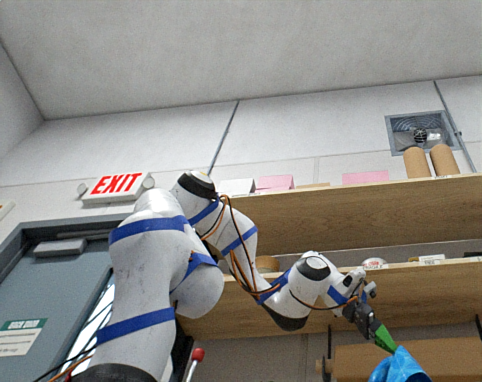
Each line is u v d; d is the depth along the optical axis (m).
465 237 1.713
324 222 1.672
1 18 2.803
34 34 2.859
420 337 1.426
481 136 2.372
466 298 1.358
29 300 1.875
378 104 2.822
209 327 1.440
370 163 2.281
